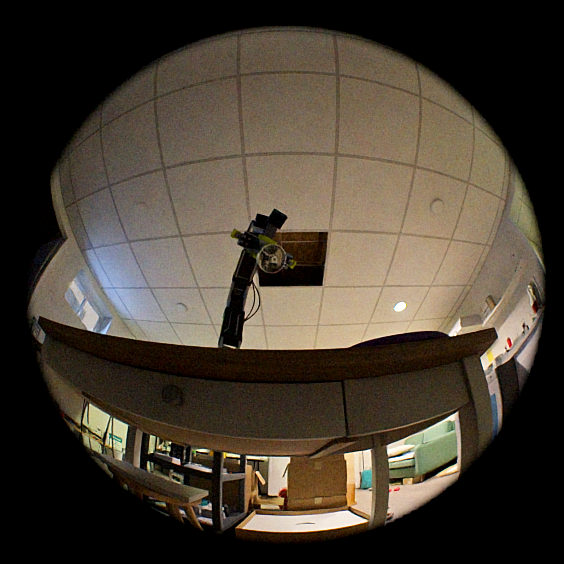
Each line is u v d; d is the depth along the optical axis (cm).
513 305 133.9
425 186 141.2
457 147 110.6
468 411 24.0
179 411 27.3
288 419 27.2
